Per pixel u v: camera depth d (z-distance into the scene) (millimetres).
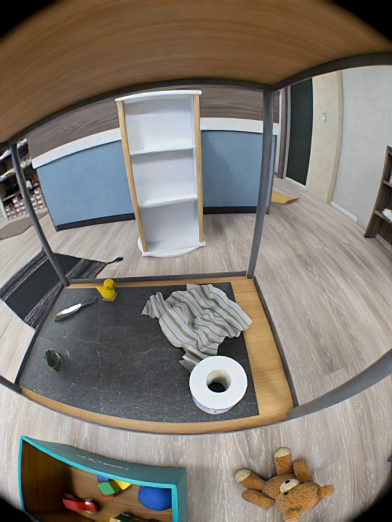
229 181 1382
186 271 977
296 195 2137
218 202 1499
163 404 314
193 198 967
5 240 1700
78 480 194
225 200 1488
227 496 208
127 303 549
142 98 587
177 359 402
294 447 302
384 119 627
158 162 868
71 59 85
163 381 357
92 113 926
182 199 956
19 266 1125
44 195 1317
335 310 688
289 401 294
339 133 1318
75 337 442
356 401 350
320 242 1165
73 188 1326
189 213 1100
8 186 2517
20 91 89
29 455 138
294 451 291
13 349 549
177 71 210
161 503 156
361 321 609
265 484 204
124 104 626
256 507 155
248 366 375
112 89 245
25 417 321
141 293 582
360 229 1368
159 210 1041
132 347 428
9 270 1089
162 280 633
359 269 897
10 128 189
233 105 967
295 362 538
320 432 315
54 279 965
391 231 996
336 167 1603
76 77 139
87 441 330
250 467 281
